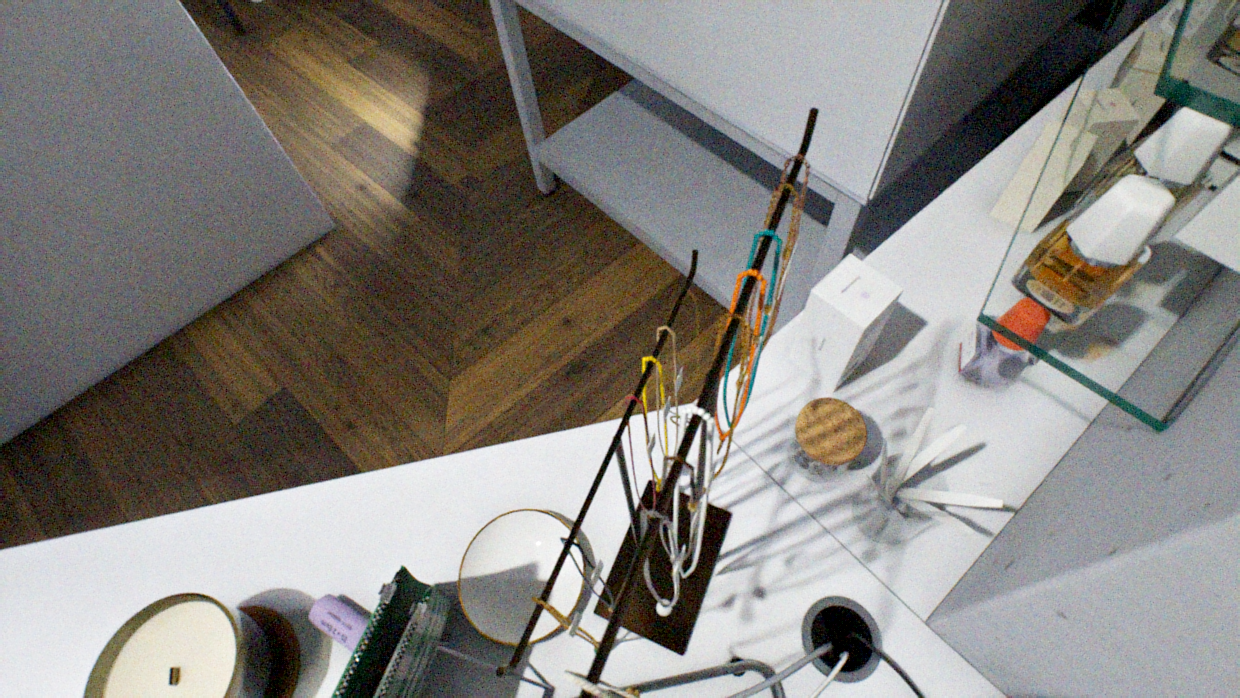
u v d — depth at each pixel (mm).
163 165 1613
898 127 874
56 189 1481
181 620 510
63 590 603
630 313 1846
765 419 647
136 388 1821
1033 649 428
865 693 517
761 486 611
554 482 627
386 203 2142
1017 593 400
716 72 1072
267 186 1844
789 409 651
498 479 632
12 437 1760
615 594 563
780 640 541
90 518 1625
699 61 1086
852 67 861
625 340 1799
